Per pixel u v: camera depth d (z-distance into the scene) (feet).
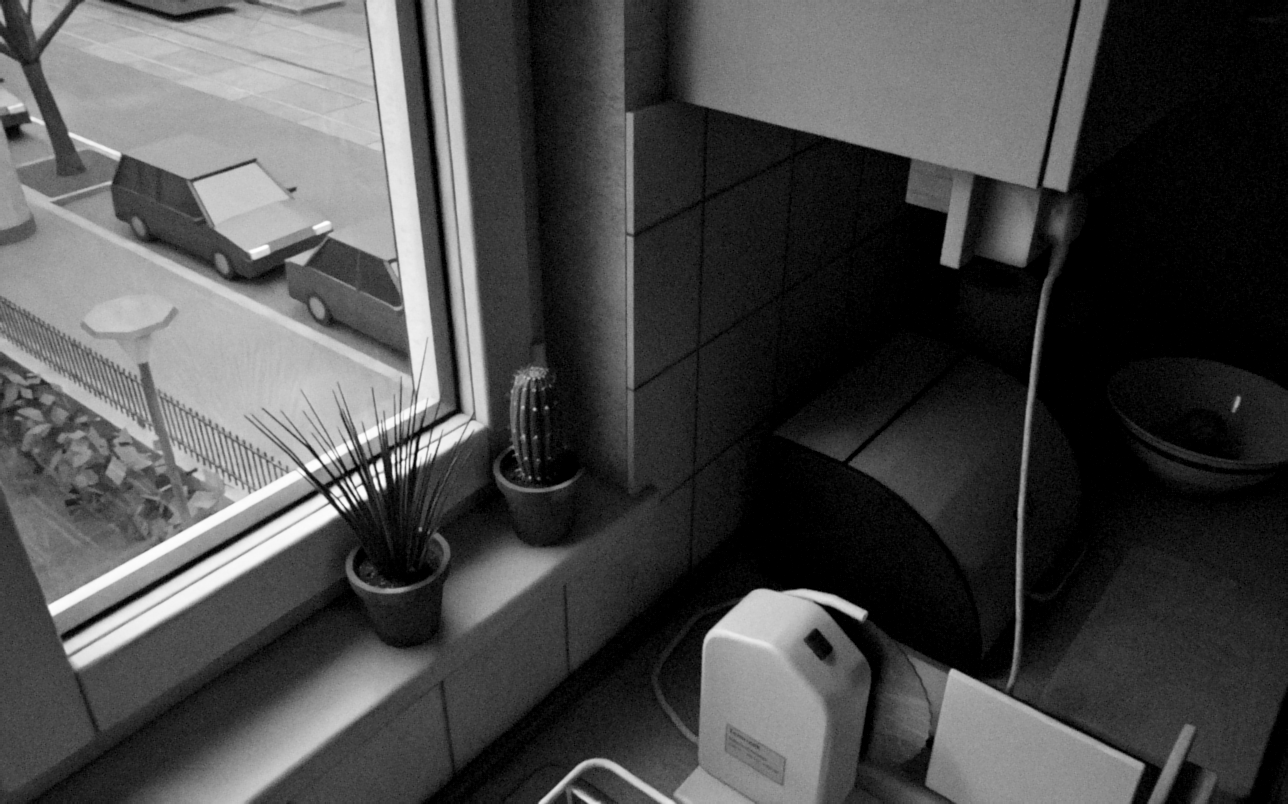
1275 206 5.268
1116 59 2.316
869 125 2.579
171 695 2.667
